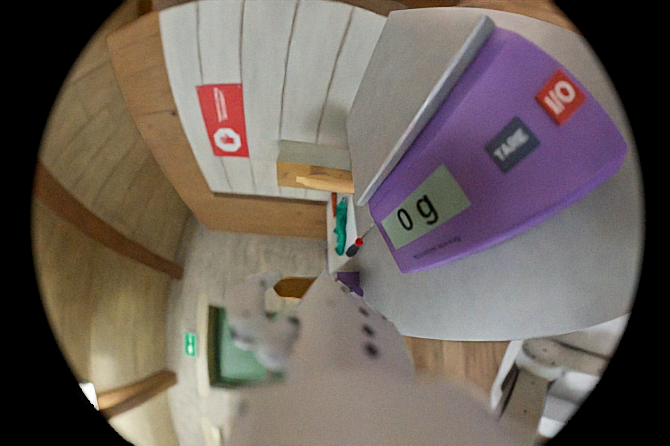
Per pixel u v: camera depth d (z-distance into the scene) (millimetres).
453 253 125
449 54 62
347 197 570
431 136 115
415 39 88
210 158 548
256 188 752
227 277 1768
